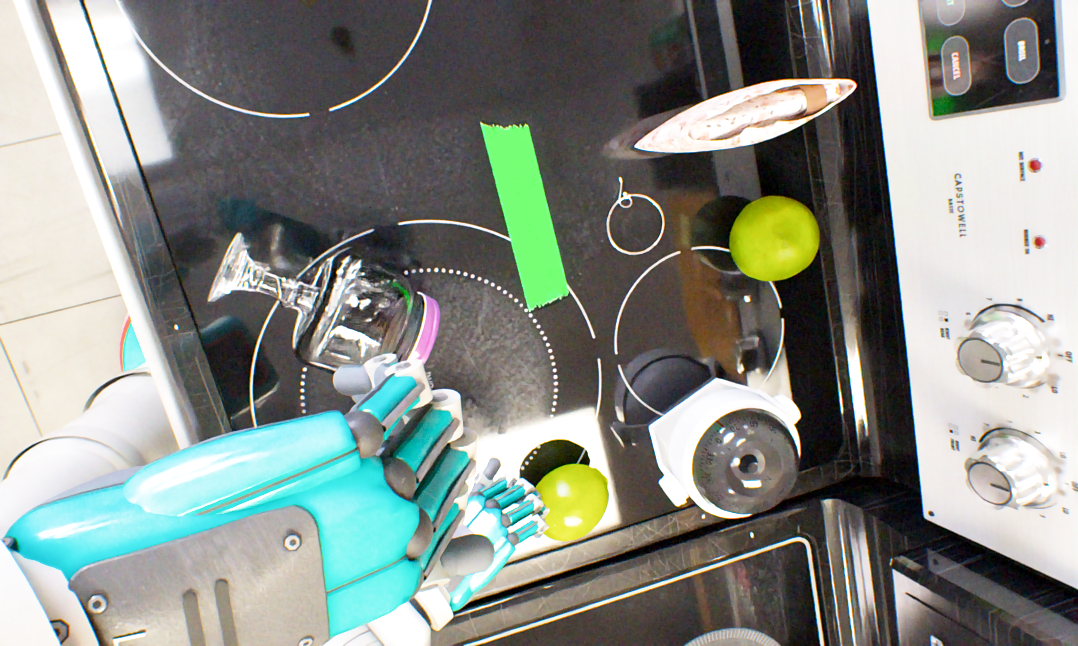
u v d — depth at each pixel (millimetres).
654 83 547
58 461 659
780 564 658
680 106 555
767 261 523
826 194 591
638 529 619
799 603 671
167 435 821
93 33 466
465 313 553
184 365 518
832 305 613
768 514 647
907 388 586
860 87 541
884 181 545
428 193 530
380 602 139
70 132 553
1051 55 371
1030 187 404
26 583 99
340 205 519
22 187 1274
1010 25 386
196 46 480
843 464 648
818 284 609
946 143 445
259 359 529
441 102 519
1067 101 371
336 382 168
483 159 533
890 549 596
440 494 154
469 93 522
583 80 536
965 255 457
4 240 1285
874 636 657
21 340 1323
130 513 113
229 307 518
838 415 638
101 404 811
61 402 1359
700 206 574
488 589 602
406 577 142
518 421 579
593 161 550
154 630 109
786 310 607
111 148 481
